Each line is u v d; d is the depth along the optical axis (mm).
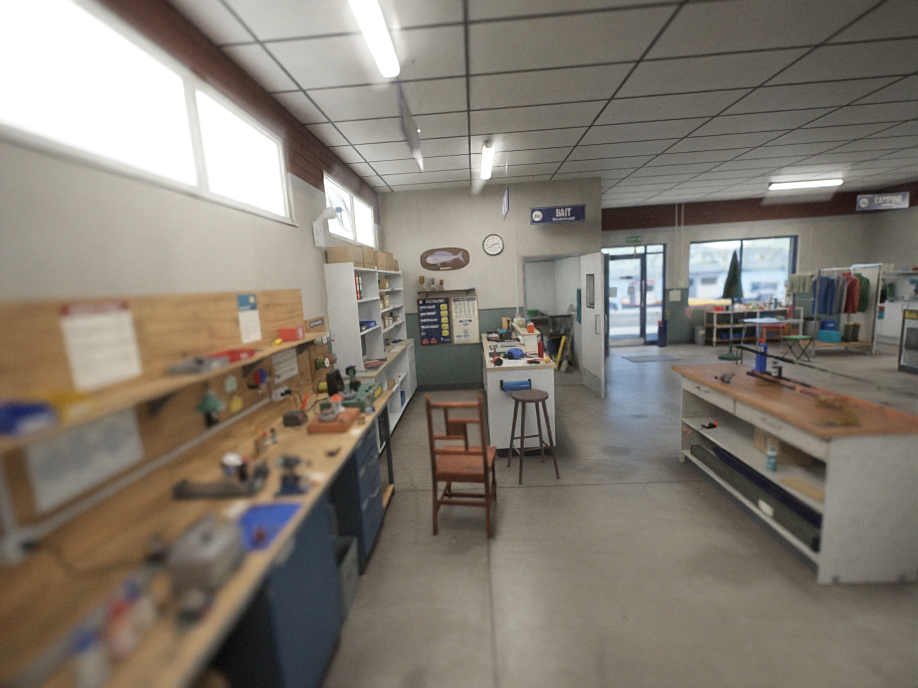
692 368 3496
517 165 5252
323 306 3801
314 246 3661
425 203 6291
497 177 5805
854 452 2106
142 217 1758
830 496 2147
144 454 1679
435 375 6708
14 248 1260
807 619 2012
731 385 2931
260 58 2520
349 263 3821
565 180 6154
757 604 2119
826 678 1723
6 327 1210
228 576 1219
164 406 1714
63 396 1297
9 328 1218
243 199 2677
